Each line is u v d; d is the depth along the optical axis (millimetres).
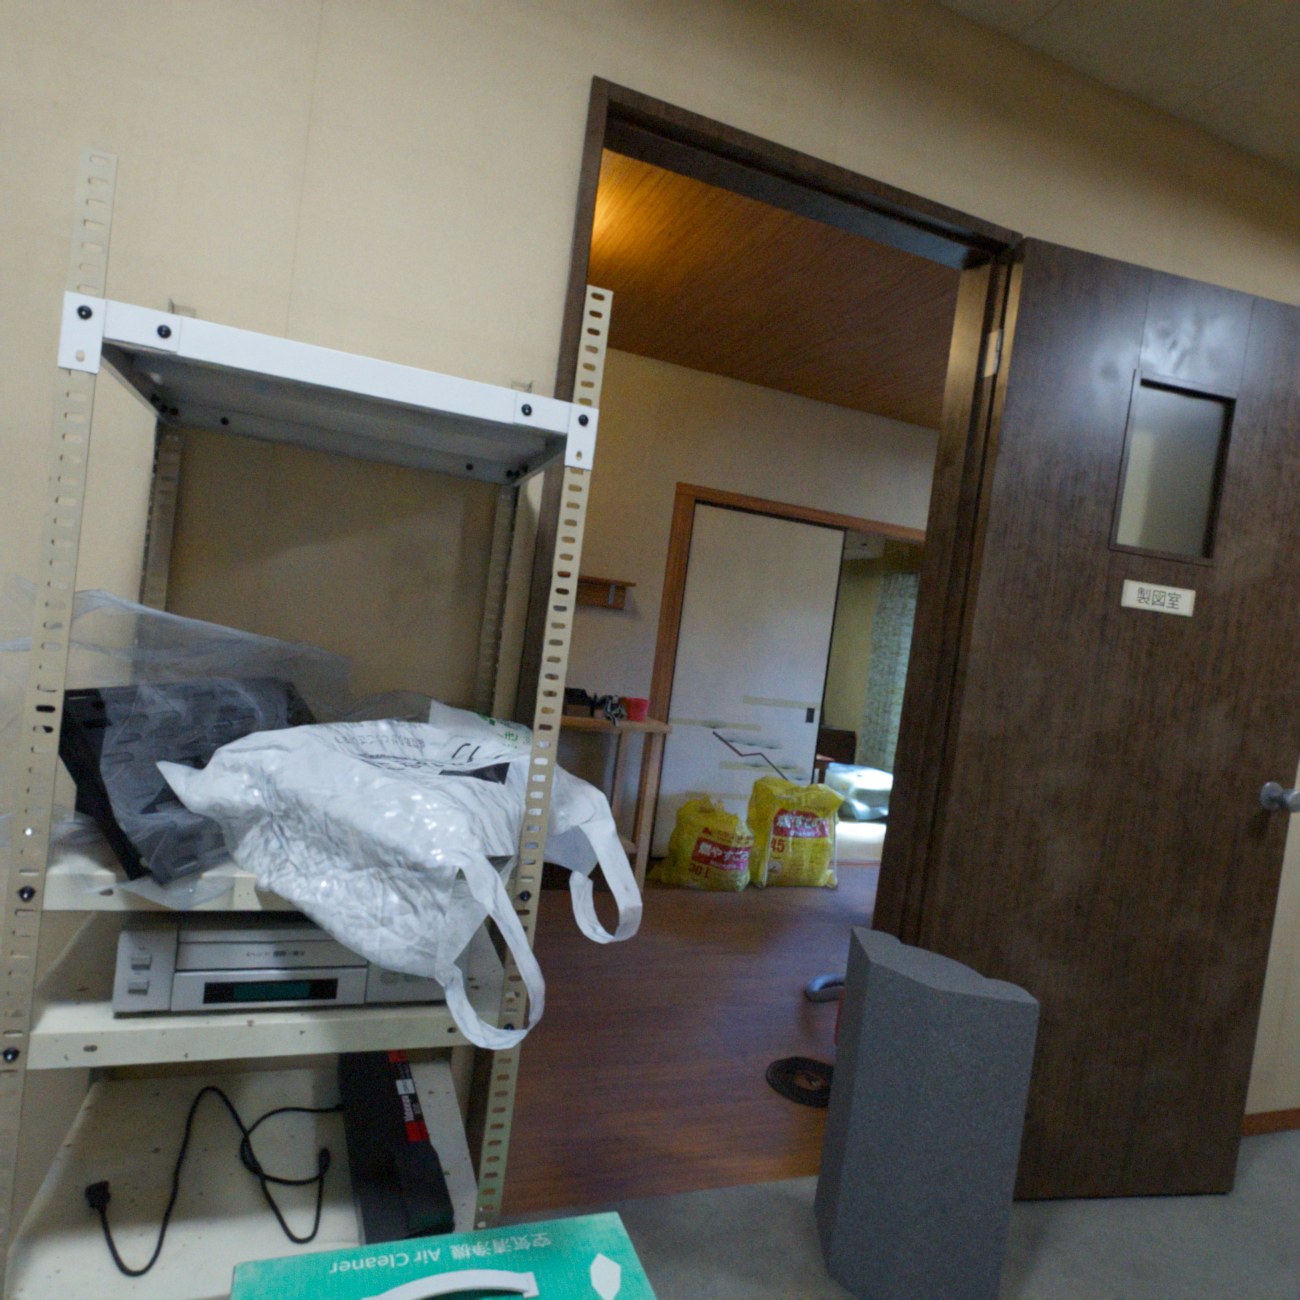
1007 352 1709
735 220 2585
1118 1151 1874
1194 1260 1712
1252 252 1995
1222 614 1845
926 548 1885
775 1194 1754
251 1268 896
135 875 829
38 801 819
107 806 838
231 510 1284
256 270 1271
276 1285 878
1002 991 1455
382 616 1373
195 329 837
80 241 796
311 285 1299
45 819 822
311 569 1330
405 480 1369
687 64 1480
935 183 1675
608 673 4023
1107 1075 1855
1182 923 1873
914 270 2764
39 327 1182
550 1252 972
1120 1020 1853
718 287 3088
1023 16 1650
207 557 1278
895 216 1680
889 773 7259
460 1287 881
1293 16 1570
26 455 1189
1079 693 1780
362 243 1319
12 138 1155
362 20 1295
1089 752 1794
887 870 1894
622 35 1436
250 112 1252
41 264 1178
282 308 1287
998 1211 1433
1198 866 1873
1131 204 1855
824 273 2867
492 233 1386
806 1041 2464
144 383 1102
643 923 3292
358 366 891
